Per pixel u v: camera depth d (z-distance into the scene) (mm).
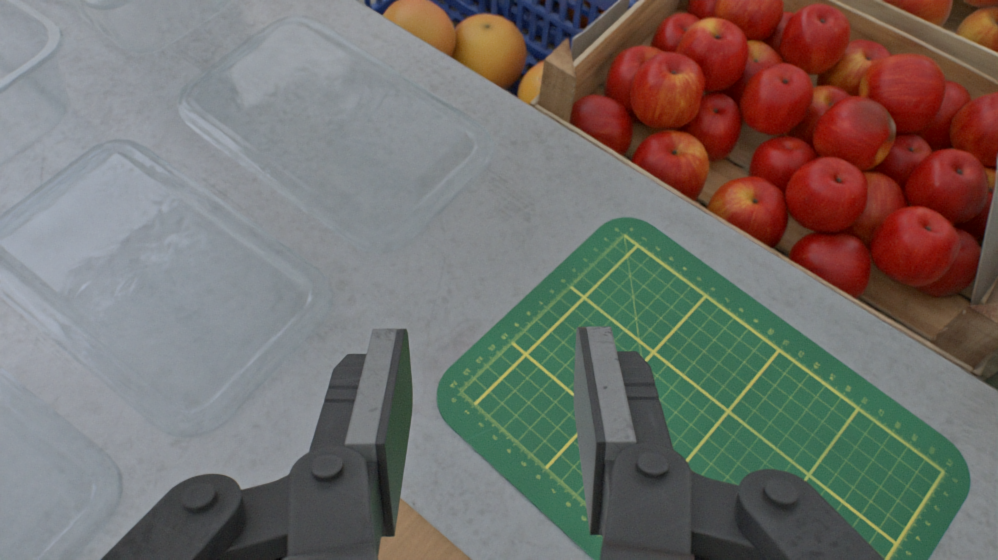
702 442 415
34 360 428
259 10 574
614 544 106
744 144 750
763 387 432
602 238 478
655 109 662
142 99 526
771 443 416
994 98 655
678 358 439
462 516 393
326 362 434
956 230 640
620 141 688
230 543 118
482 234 480
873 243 622
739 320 453
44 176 491
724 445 414
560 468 405
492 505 397
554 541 389
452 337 444
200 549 112
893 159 683
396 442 146
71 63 541
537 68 957
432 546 381
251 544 119
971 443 422
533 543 388
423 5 937
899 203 644
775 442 416
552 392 426
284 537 120
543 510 394
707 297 460
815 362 441
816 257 622
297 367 431
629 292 460
